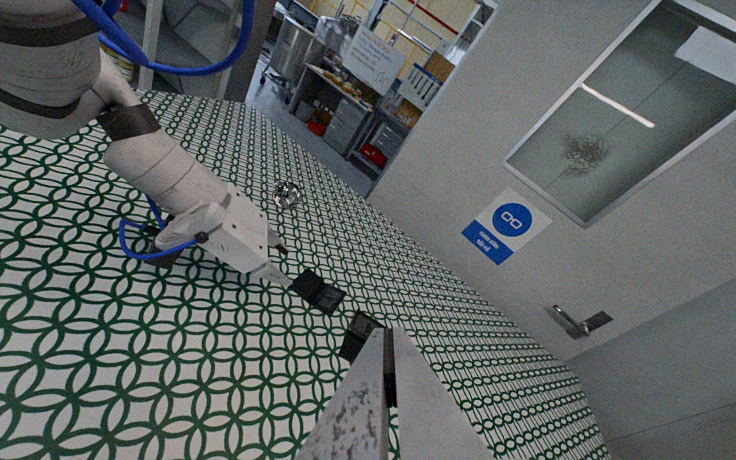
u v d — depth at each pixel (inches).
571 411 30.28
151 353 13.49
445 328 28.66
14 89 7.03
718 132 28.47
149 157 10.98
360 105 140.16
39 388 10.74
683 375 43.53
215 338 15.61
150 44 45.50
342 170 139.98
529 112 36.11
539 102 35.34
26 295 12.52
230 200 14.28
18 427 9.82
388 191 49.12
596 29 31.22
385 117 136.26
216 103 37.77
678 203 31.12
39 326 12.01
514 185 38.93
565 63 33.21
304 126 157.56
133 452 10.86
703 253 31.04
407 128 139.95
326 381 17.36
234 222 14.22
